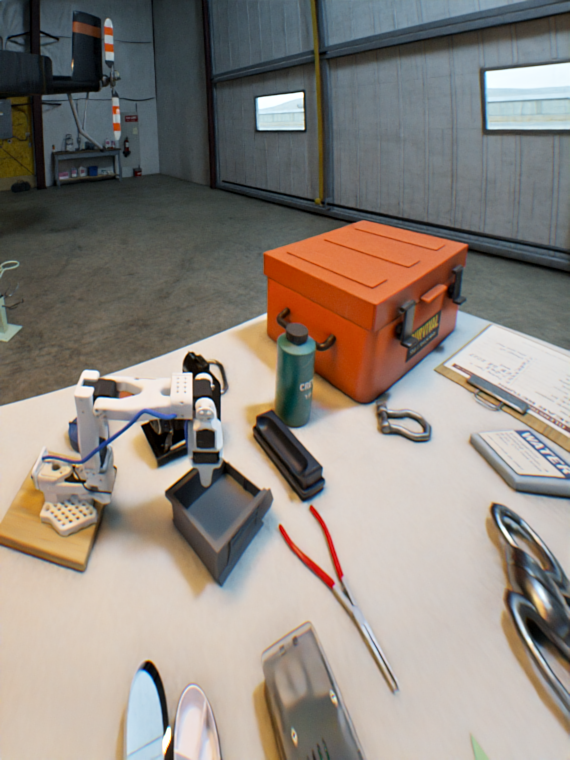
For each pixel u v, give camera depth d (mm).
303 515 384
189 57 8084
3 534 358
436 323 682
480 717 258
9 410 608
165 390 402
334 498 402
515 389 529
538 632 292
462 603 301
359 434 507
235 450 511
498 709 262
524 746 253
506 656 280
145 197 6714
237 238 4080
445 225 3143
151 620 294
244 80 6309
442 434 473
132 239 4240
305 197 4935
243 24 6219
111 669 270
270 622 290
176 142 8909
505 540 330
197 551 345
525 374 558
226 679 264
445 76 3205
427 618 293
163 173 9753
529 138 2528
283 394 557
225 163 7007
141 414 357
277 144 5616
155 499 426
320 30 4672
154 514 402
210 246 3867
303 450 449
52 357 1968
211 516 392
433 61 3308
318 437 516
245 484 425
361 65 4131
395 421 519
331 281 662
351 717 253
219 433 385
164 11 9130
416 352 643
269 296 833
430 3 3264
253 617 294
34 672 272
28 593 314
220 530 371
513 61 2603
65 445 529
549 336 1619
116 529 381
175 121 8894
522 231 2581
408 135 3628
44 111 8439
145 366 760
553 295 1993
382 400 575
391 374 598
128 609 302
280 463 457
